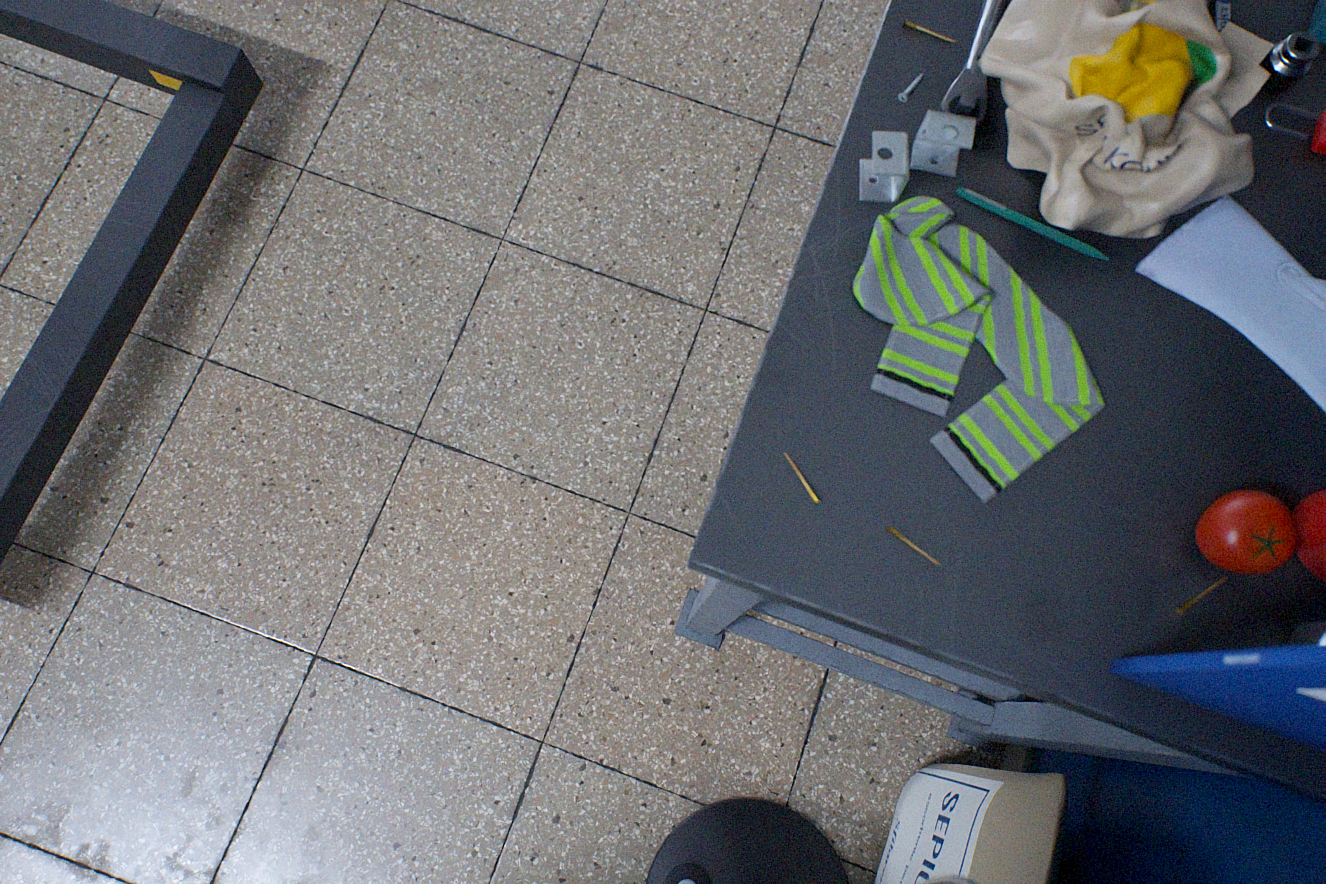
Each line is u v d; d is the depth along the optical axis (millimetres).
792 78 1897
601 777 1562
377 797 1550
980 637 760
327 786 1553
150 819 1538
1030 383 808
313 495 1672
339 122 1856
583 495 1679
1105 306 833
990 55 829
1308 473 798
